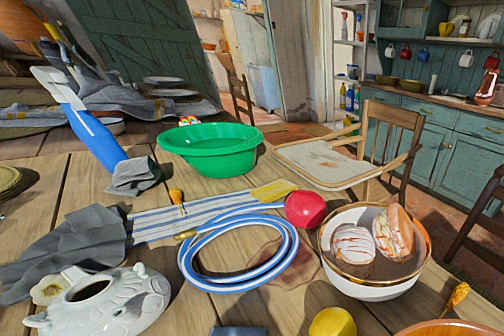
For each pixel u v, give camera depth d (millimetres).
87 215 397
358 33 2081
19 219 403
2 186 439
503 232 625
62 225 381
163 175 582
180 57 2326
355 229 363
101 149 508
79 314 224
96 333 225
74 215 388
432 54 1922
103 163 535
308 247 425
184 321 292
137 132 795
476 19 1597
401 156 785
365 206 421
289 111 3545
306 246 426
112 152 523
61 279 283
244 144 548
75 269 255
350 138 1004
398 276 379
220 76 4927
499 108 1541
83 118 475
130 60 2063
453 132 1647
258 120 3546
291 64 3197
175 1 2122
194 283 316
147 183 509
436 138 1774
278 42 2940
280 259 387
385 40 2050
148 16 2031
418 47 1986
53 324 217
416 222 388
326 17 2961
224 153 520
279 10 2767
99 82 847
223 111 1149
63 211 432
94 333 225
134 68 2105
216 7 4697
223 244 408
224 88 5090
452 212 1916
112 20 1875
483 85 1417
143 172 470
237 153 561
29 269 284
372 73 2501
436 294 369
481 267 1412
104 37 1881
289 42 3031
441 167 1848
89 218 398
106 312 232
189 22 2262
